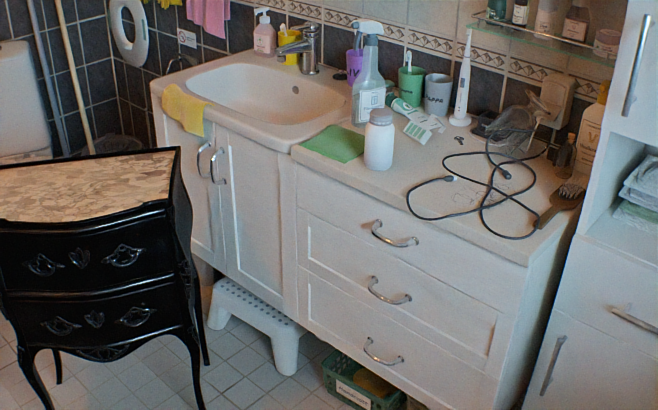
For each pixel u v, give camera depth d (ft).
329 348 6.858
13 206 4.471
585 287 3.866
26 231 4.285
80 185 4.740
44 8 8.146
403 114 5.206
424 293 4.485
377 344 5.105
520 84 4.887
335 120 5.139
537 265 3.847
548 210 3.968
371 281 4.709
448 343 4.477
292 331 6.329
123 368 6.522
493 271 3.928
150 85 5.839
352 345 5.346
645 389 3.818
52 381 6.316
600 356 3.978
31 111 7.504
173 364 6.600
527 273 3.749
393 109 5.310
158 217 4.567
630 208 3.857
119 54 9.089
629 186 3.766
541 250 3.742
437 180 4.311
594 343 3.975
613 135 3.500
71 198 4.576
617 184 4.046
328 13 5.980
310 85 5.904
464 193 4.203
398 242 4.259
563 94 4.503
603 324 3.871
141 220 4.518
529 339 4.447
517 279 3.818
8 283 4.514
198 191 6.112
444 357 4.566
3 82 7.174
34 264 4.448
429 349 4.646
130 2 8.060
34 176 4.856
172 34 7.927
